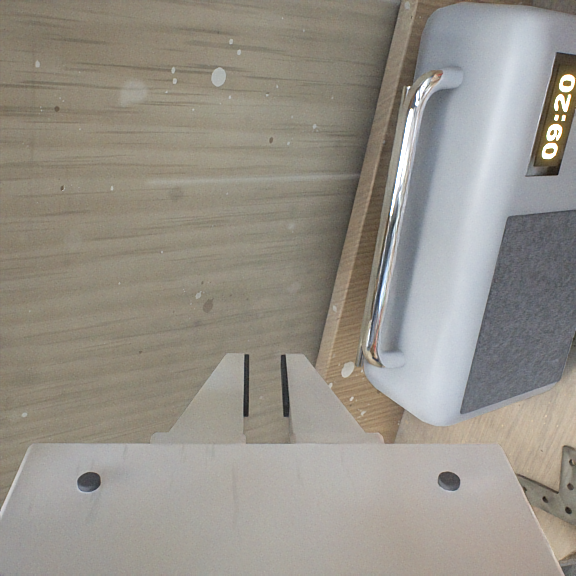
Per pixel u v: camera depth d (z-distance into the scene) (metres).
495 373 0.426
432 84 0.357
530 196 0.382
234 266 0.478
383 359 0.418
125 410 0.482
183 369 0.496
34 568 0.153
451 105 0.378
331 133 0.472
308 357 0.572
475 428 0.589
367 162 0.490
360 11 0.439
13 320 0.399
